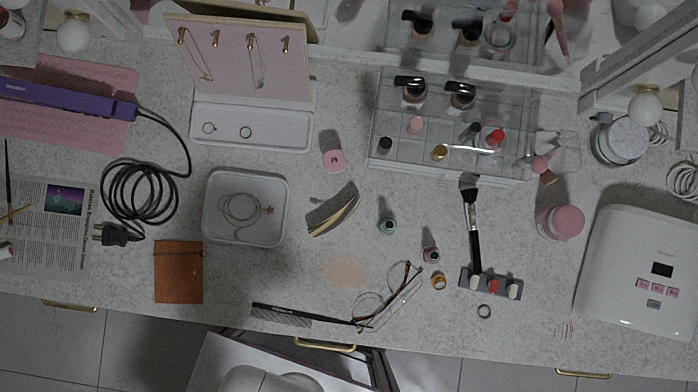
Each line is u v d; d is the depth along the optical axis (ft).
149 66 4.161
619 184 4.112
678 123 3.184
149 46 4.170
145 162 4.118
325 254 4.080
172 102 4.144
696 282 3.808
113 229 4.034
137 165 4.057
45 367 6.479
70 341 6.498
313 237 4.087
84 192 4.102
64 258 4.073
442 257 4.080
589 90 3.579
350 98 4.147
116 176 4.084
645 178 4.115
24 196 4.099
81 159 4.119
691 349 4.040
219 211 4.084
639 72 2.972
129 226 3.999
